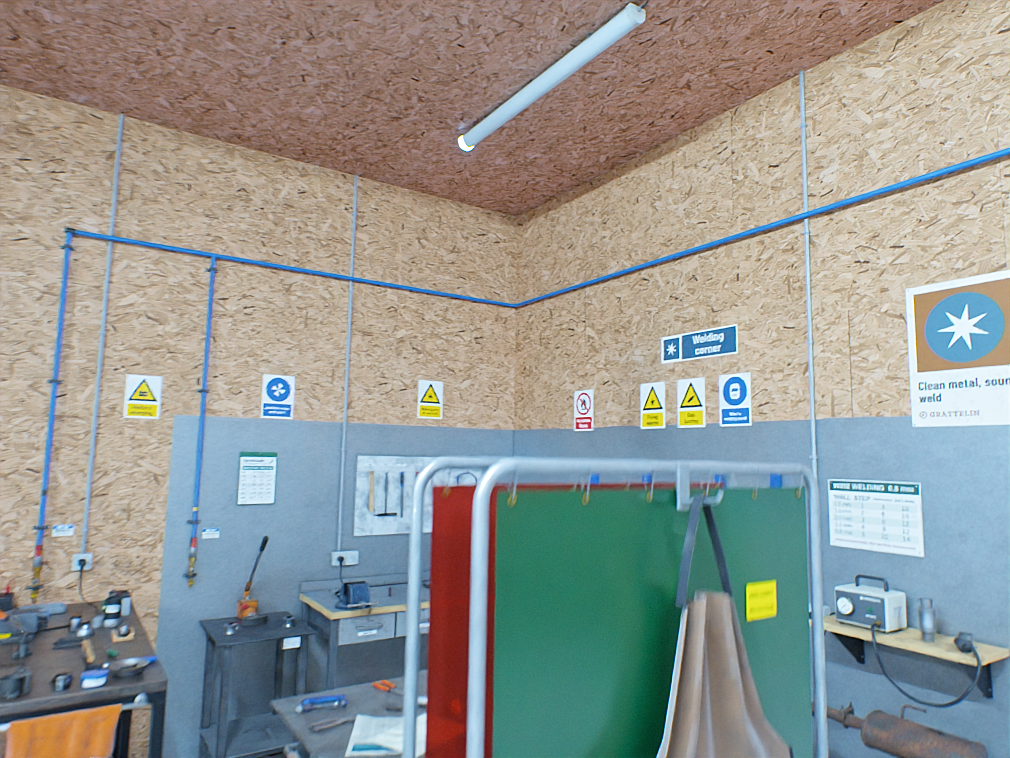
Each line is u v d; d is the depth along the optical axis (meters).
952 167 2.725
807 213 3.254
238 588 4.103
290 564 4.285
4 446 3.532
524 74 3.457
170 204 4.075
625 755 1.198
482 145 4.257
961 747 2.234
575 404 4.697
